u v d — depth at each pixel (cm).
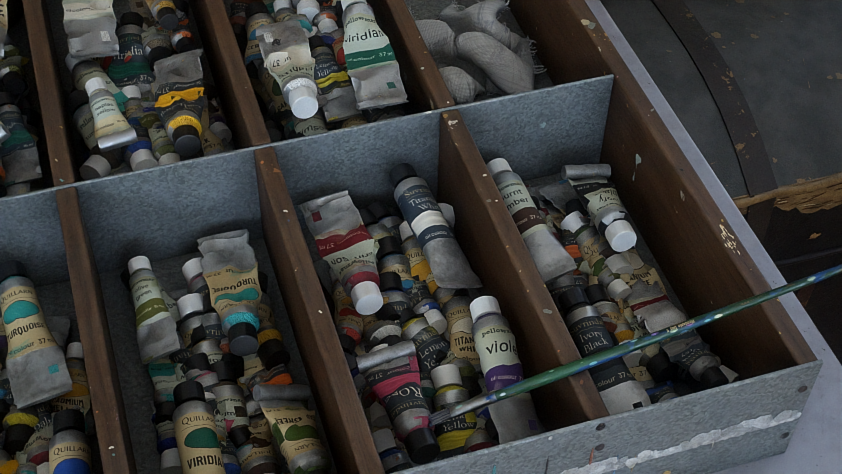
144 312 84.2
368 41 95.2
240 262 88.2
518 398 78.4
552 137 96.0
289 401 79.9
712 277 84.6
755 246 95.0
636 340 74.3
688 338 84.6
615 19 138.0
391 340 83.2
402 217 93.1
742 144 129.1
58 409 82.3
